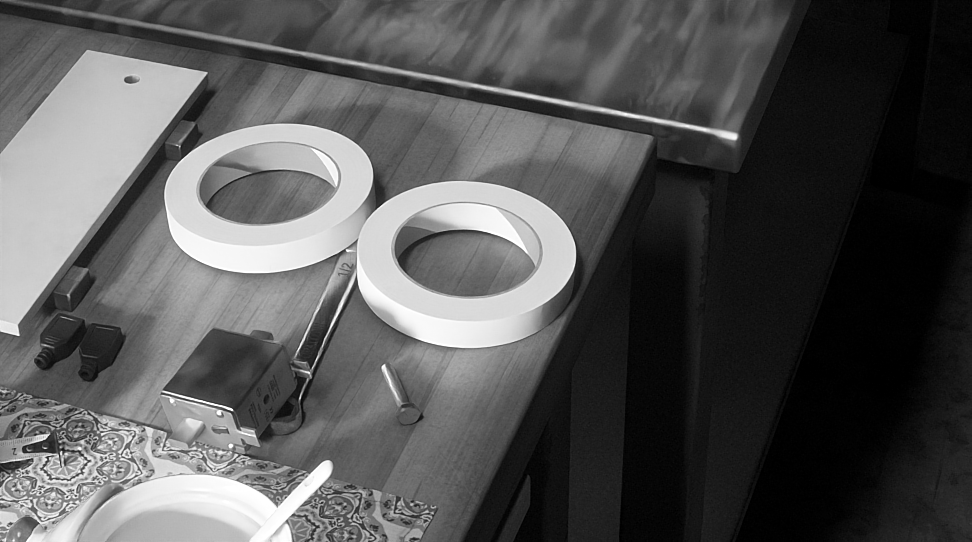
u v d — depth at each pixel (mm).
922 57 2627
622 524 1639
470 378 1183
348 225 1249
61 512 1108
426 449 1143
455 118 1357
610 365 2185
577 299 1231
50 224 1252
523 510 1278
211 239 1238
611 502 2045
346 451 1142
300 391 1167
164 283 1244
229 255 1238
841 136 2463
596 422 2125
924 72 2640
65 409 1165
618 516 2032
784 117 2490
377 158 1328
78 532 990
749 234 2335
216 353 1145
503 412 1163
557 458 1425
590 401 2147
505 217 1257
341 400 1171
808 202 2375
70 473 1129
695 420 1556
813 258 2305
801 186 2396
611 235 1276
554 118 1356
